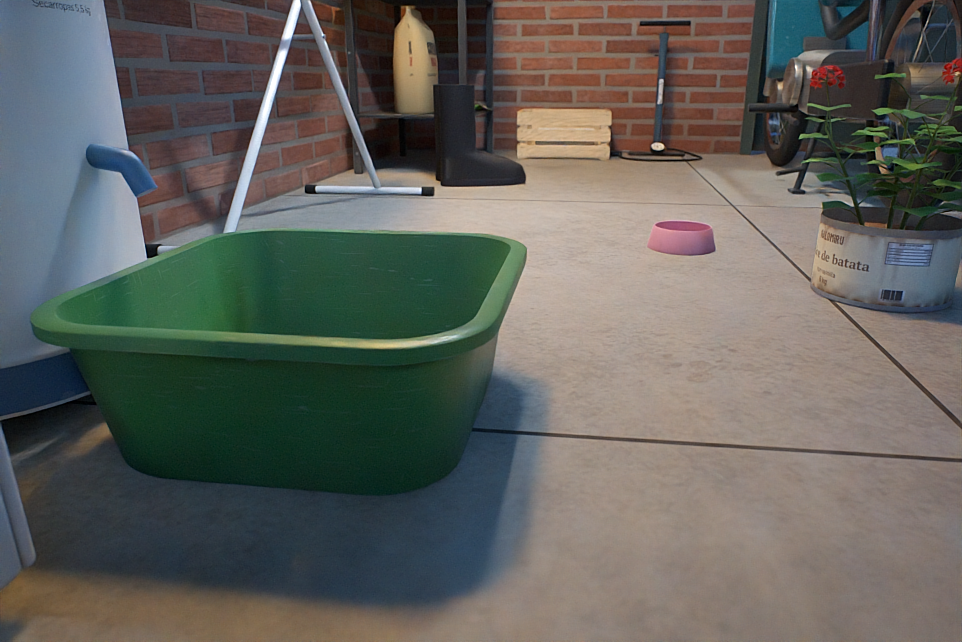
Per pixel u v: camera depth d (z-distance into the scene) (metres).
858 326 0.993
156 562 0.506
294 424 0.561
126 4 1.375
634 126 3.278
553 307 1.073
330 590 0.479
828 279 1.108
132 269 0.707
